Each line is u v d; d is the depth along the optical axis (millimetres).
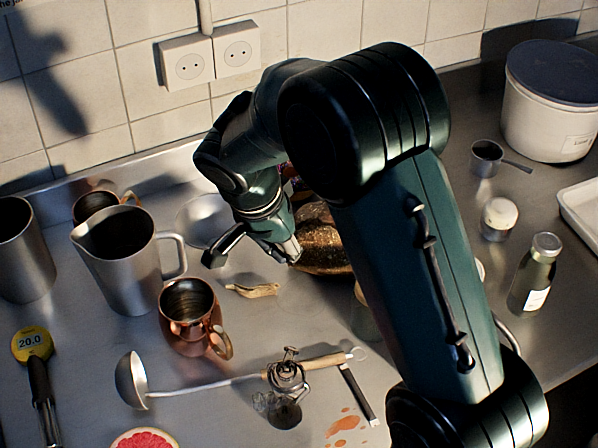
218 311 964
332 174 413
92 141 1130
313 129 408
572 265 1127
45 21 939
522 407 455
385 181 408
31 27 934
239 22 1096
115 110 1109
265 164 555
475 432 438
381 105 394
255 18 1110
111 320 1045
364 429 920
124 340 1020
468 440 435
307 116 406
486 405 447
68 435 904
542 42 1326
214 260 723
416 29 1286
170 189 1253
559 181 1276
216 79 1162
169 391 950
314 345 1018
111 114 1111
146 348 1010
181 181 1259
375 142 393
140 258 956
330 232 1064
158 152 1189
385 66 406
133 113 1131
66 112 1066
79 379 969
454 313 432
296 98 411
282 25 1144
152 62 1079
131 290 995
